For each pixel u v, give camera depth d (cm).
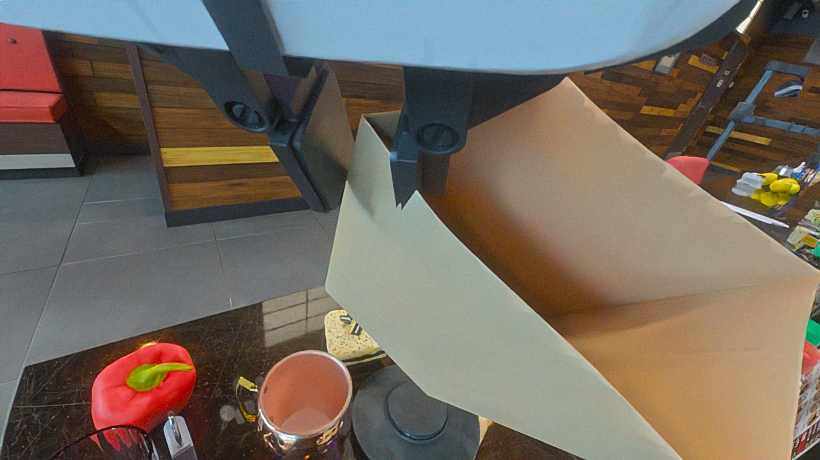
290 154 7.8
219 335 42.3
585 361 7.5
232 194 185.8
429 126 6.5
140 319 122.4
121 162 230.7
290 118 7.8
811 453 32.3
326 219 211.1
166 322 123.2
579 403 9.1
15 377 98.2
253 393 36.6
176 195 169.4
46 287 128.0
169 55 6.6
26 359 103.2
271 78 7.2
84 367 36.0
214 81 6.3
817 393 39.2
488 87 5.9
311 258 173.1
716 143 222.2
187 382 31.1
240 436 32.6
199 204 178.0
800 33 519.6
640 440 8.0
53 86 196.4
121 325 118.9
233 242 173.1
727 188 175.1
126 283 136.2
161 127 151.2
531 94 5.8
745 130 585.7
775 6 500.4
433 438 33.3
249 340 42.4
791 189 185.4
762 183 195.6
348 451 33.2
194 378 32.3
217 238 173.7
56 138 187.0
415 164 7.2
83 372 35.5
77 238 155.0
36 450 29.0
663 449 7.5
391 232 10.8
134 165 230.2
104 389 28.1
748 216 134.5
